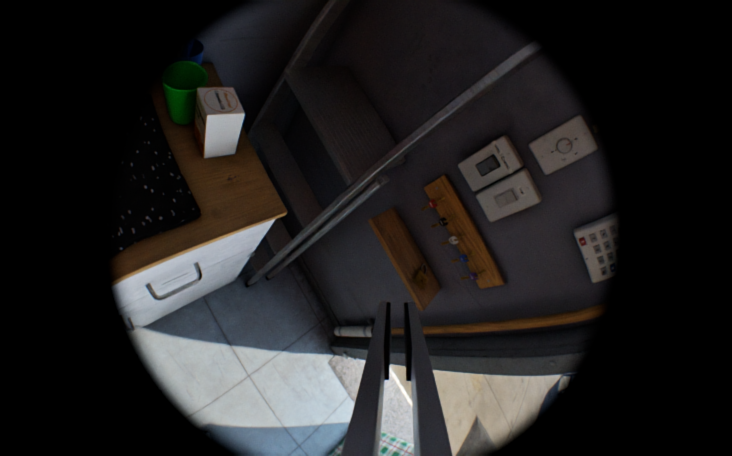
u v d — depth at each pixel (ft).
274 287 3.960
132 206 0.956
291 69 1.758
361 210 2.685
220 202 1.293
